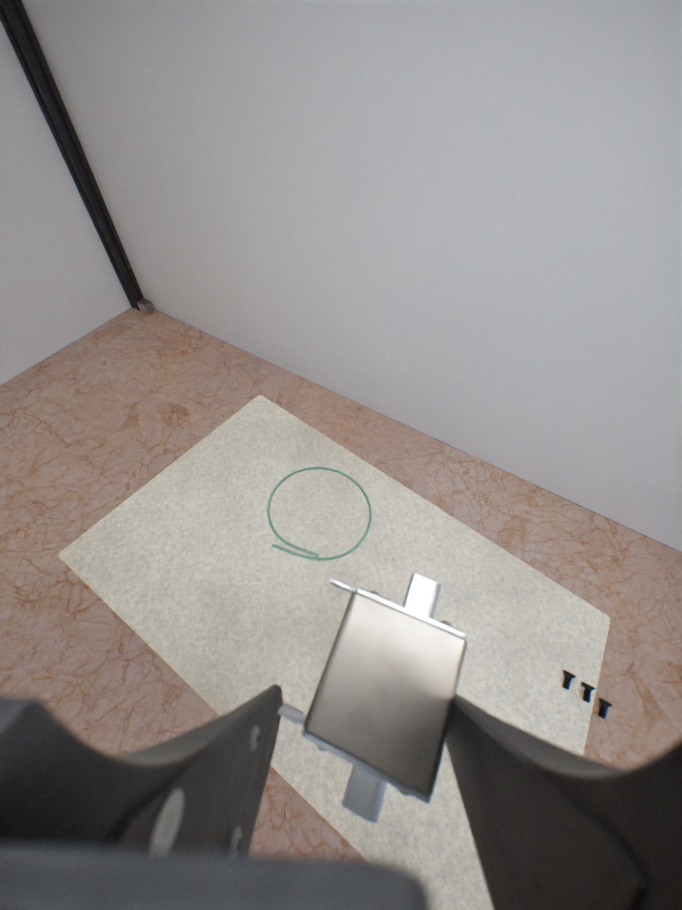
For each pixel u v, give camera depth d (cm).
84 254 50.1
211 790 7.2
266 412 50.0
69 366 51.5
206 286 50.4
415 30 23.0
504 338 35.3
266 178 34.9
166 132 36.3
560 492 47.1
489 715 9.3
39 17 33.9
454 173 27.5
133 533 38.4
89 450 44.0
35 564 36.0
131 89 34.8
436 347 39.8
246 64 28.8
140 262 53.5
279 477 44.3
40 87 37.3
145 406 48.8
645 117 21.2
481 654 35.3
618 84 20.8
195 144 35.8
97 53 33.8
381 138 28.1
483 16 21.3
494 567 40.6
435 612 37.1
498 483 47.8
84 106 38.6
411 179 29.2
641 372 31.6
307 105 28.9
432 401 46.0
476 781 9.1
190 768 6.4
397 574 38.9
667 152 21.8
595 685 34.8
